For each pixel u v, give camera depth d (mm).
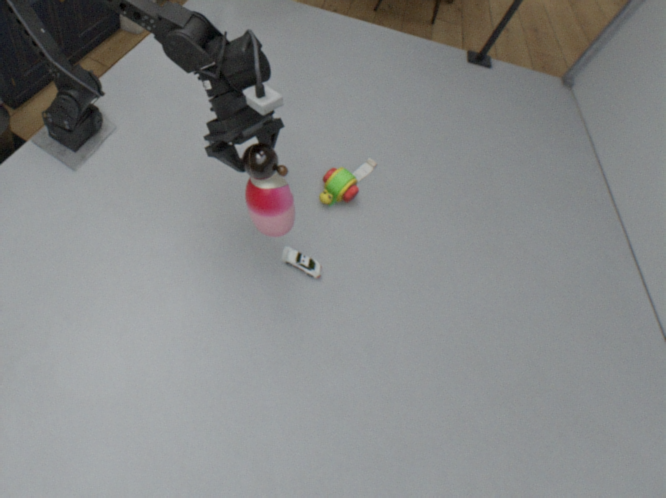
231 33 1270
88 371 558
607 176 830
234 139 570
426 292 648
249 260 686
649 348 588
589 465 488
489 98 1033
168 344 585
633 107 830
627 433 512
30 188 798
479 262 688
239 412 525
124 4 613
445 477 479
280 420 519
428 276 668
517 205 779
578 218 758
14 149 1765
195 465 484
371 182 819
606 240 723
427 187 810
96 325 604
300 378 555
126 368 561
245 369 562
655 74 806
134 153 873
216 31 607
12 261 680
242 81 551
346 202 780
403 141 910
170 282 656
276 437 505
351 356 576
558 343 592
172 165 848
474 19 2789
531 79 1098
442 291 649
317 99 1022
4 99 2009
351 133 928
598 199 792
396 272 673
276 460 489
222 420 518
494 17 2815
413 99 1026
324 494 466
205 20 590
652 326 612
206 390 543
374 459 490
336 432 510
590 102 971
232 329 602
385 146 897
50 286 648
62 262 680
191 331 599
